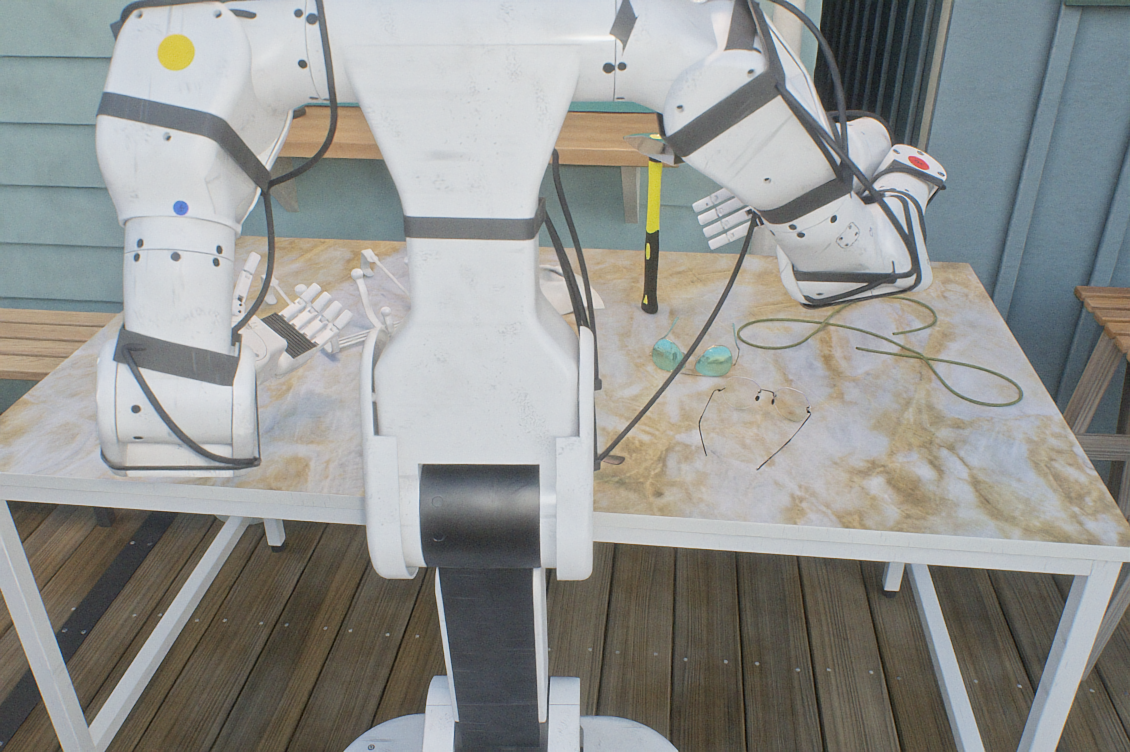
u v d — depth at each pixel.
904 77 2.441
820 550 1.187
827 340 1.571
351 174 2.275
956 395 1.416
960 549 1.150
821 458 1.282
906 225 0.991
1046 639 2.087
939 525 1.158
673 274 1.804
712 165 0.833
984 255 2.205
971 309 1.664
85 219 2.420
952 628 2.118
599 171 2.203
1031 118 2.047
